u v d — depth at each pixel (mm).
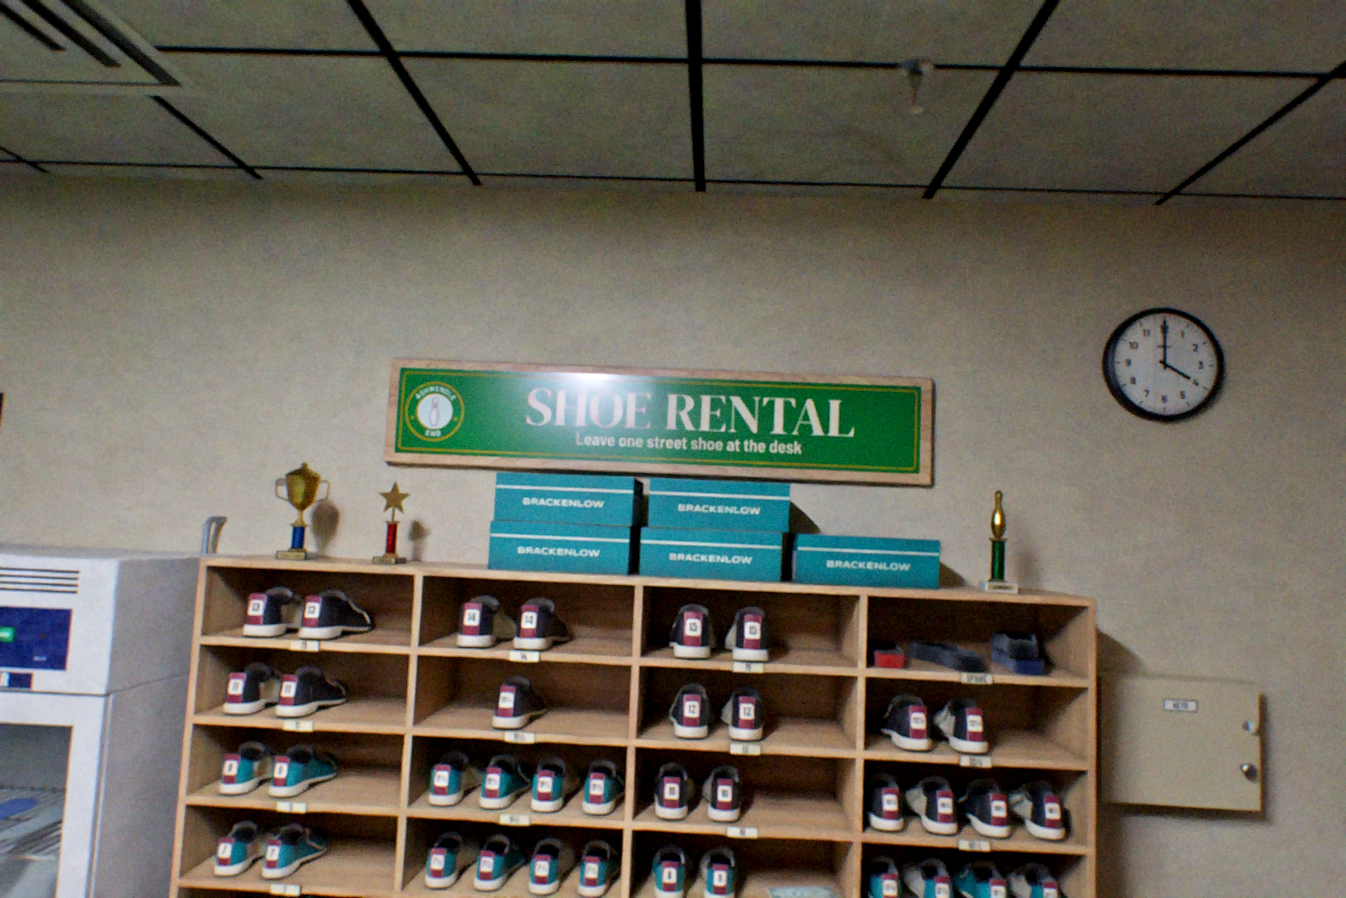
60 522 2472
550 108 2019
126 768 1972
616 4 1609
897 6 1577
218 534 2454
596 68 1835
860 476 2367
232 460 2471
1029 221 2453
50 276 2537
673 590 2390
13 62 1887
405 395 2429
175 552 2362
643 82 1884
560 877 2140
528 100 1986
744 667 2033
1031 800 2055
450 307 2488
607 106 1998
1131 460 2386
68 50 1841
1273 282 2415
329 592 2209
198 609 2092
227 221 2533
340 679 2399
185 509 2463
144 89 2010
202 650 2098
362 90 1976
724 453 2385
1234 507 2366
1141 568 2360
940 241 2457
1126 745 2228
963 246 2453
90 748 1883
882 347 2436
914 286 2448
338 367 2484
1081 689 2043
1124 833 2302
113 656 1914
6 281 2540
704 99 1947
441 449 2412
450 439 2414
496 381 2424
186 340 2506
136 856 2019
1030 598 2028
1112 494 2380
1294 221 2428
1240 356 2400
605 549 2139
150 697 2047
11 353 2521
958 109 1941
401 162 2364
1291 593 2341
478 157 2307
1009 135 2054
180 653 2156
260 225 2529
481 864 2044
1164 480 2378
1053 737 2196
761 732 2072
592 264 2485
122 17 1722
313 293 2505
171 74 1939
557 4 1618
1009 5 1560
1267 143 2040
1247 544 2356
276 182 2538
